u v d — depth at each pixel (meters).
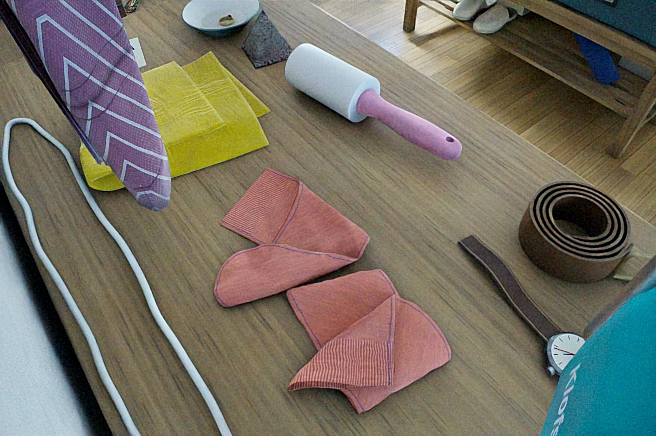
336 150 0.490
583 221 0.412
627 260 0.364
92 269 0.408
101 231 0.434
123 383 0.345
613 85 1.755
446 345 0.349
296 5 0.678
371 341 0.343
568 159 1.730
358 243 0.404
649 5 1.341
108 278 0.402
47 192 0.467
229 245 0.420
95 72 0.136
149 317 0.378
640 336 0.090
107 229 0.429
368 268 0.401
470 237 0.414
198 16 0.646
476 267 0.398
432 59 2.140
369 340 0.343
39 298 0.421
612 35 1.464
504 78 2.041
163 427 0.325
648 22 1.368
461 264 0.401
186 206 0.450
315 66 0.502
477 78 2.045
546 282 0.387
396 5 2.451
